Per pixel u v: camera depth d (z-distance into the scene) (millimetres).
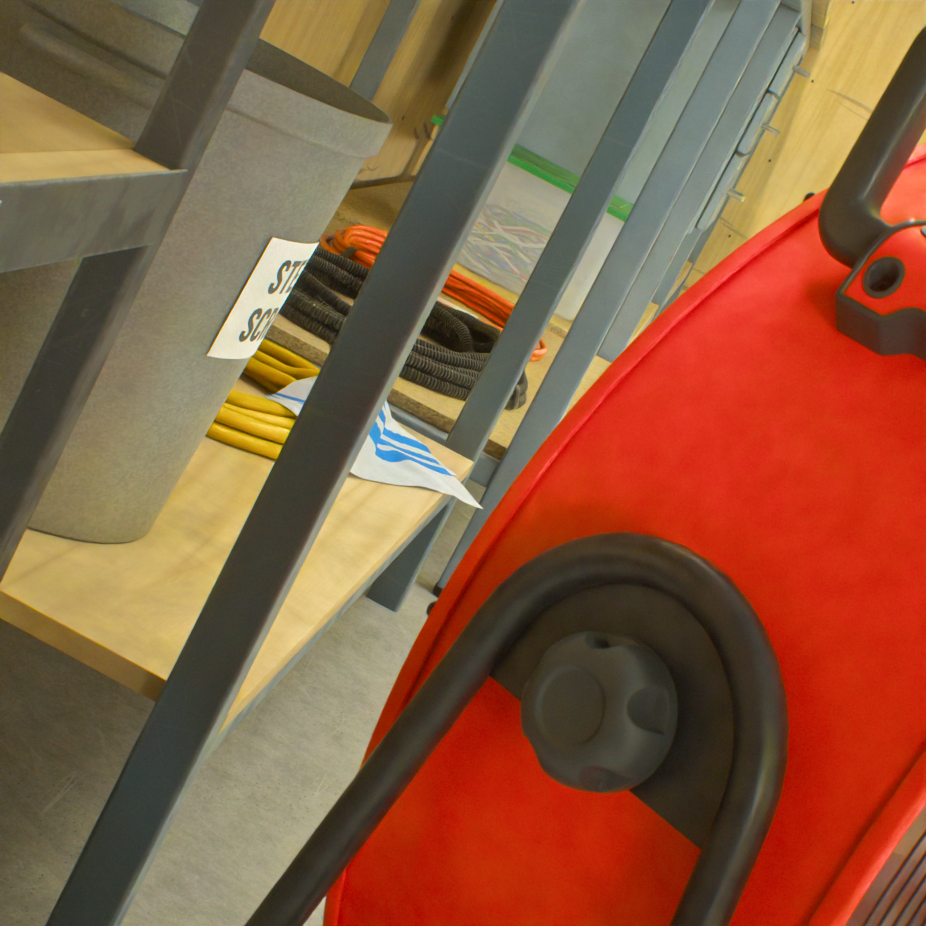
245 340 1580
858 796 798
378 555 1912
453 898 915
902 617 818
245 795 1815
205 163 1470
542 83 1296
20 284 1488
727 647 808
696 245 6330
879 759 799
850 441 867
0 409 1512
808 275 930
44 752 1708
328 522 1934
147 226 1137
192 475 1868
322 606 1704
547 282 2408
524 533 915
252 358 2281
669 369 918
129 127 1453
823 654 826
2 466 1200
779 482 868
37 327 1494
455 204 1293
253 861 1705
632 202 4300
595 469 909
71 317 1182
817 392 887
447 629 925
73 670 1888
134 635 1454
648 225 2521
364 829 906
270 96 1459
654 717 822
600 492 903
